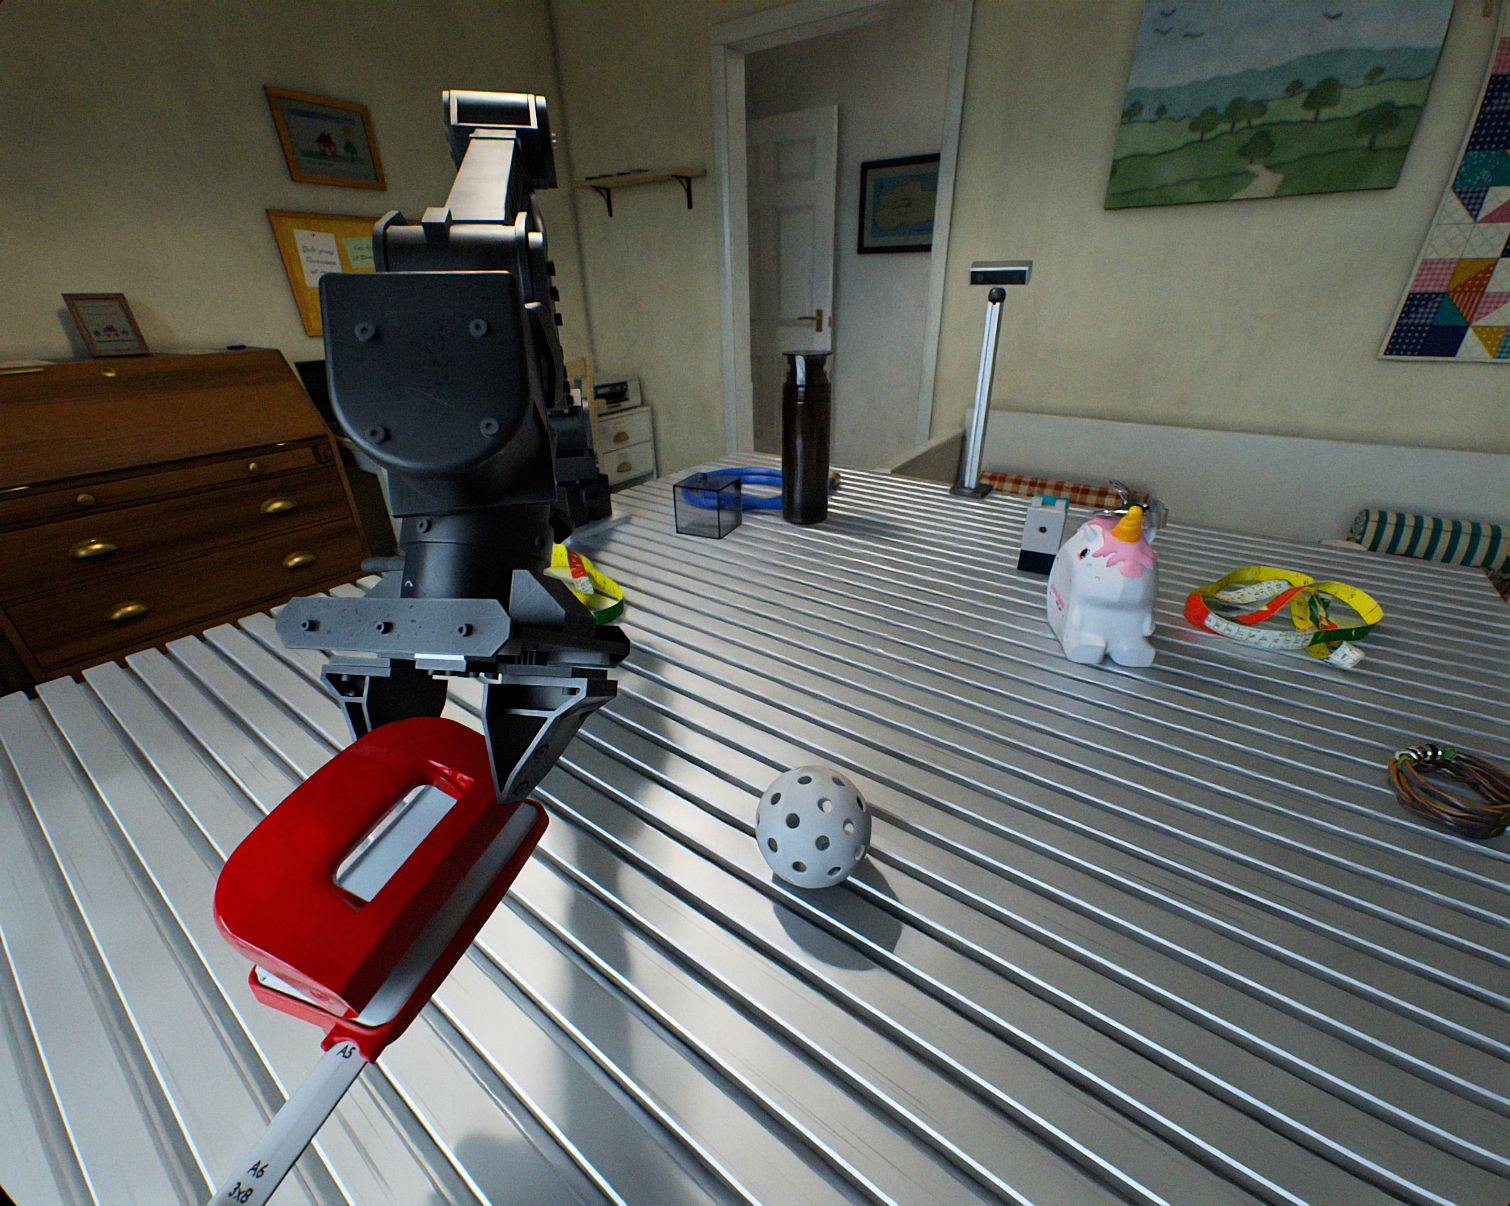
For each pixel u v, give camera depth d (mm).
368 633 238
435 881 227
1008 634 685
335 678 286
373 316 202
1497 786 453
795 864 415
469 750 265
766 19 2278
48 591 1648
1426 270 1614
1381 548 1720
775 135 3445
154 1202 267
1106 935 369
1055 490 2194
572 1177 282
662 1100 298
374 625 238
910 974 356
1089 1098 296
